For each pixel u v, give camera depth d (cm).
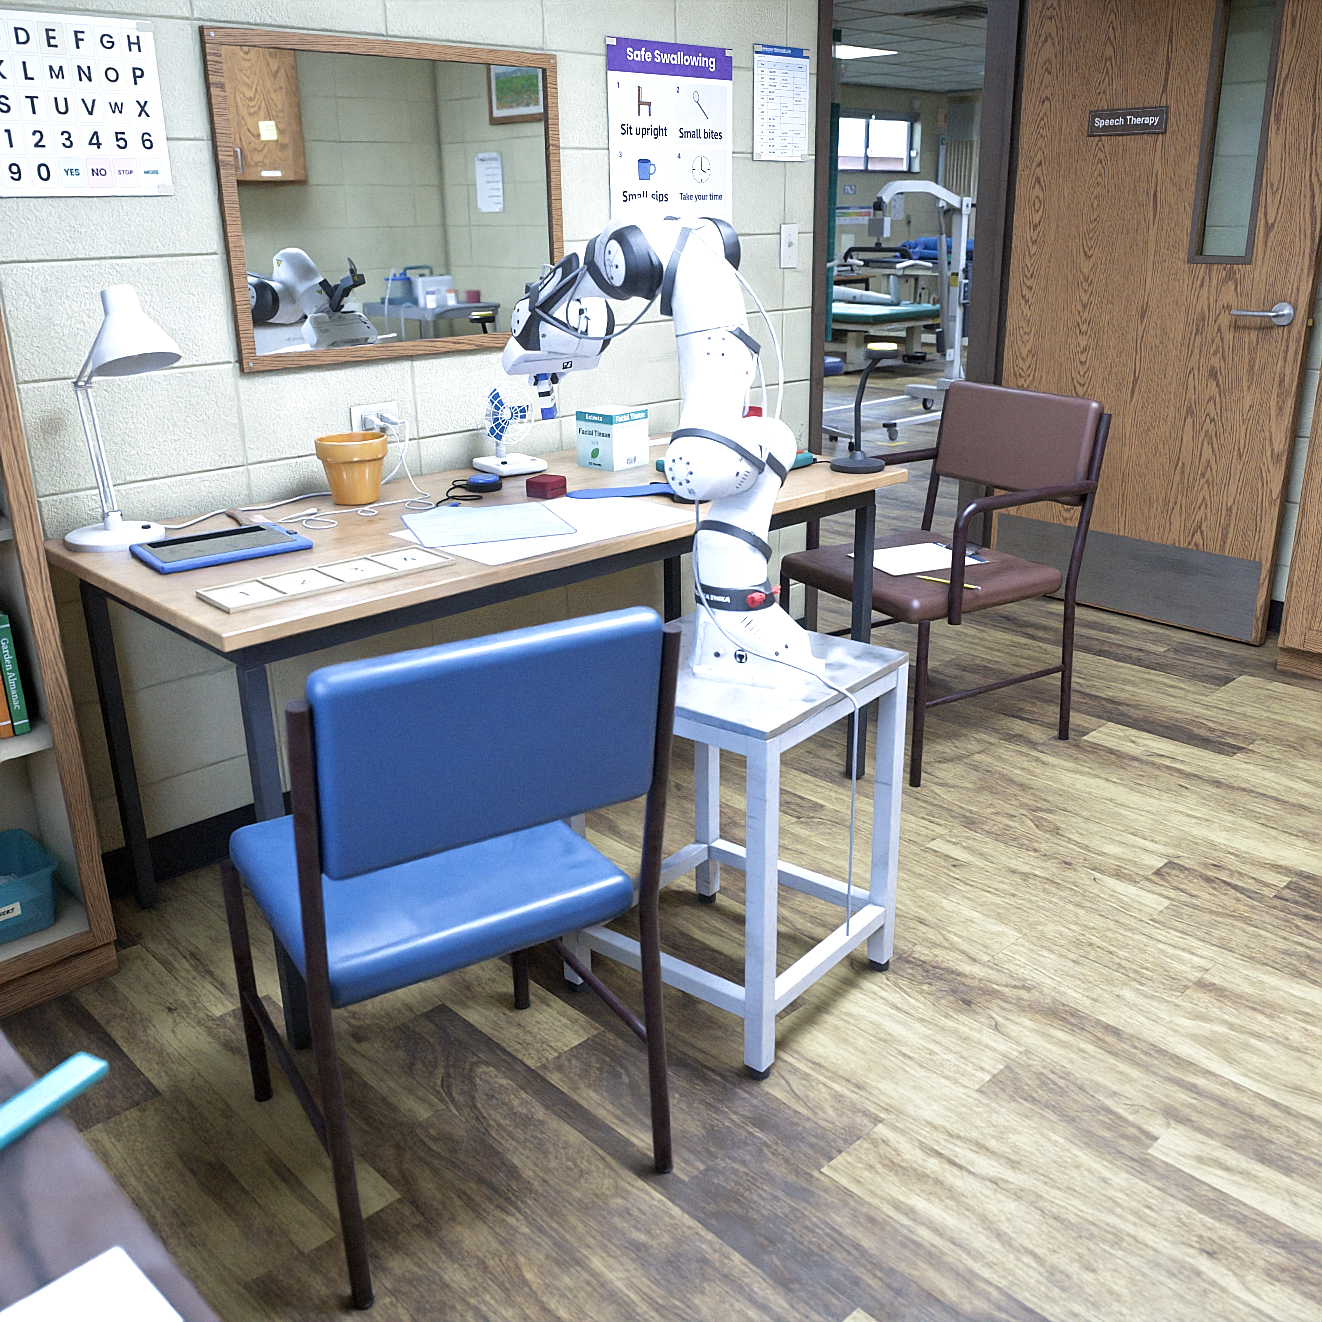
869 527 282.6
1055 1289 160.0
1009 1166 180.8
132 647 246.3
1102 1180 177.8
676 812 288.7
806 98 338.5
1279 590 400.1
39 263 218.6
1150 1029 210.3
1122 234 389.9
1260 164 354.5
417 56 256.5
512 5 270.9
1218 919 242.3
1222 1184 176.7
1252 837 273.4
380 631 199.7
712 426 186.0
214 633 177.5
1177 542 400.3
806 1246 167.4
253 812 273.1
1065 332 412.1
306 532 231.5
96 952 226.0
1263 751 316.1
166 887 259.2
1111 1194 175.3
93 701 243.4
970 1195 175.6
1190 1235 168.0
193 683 256.9
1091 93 386.5
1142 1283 160.6
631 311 314.3
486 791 144.0
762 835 184.4
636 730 152.2
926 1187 177.2
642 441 286.1
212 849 268.3
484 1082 199.9
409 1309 158.4
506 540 223.5
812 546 330.6
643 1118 191.6
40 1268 68.7
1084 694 354.5
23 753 209.9
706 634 199.1
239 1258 166.5
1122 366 400.2
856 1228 170.2
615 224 199.9
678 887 256.8
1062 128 396.2
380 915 160.3
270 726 189.8
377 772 135.0
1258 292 363.5
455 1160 183.5
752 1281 162.0
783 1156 183.4
